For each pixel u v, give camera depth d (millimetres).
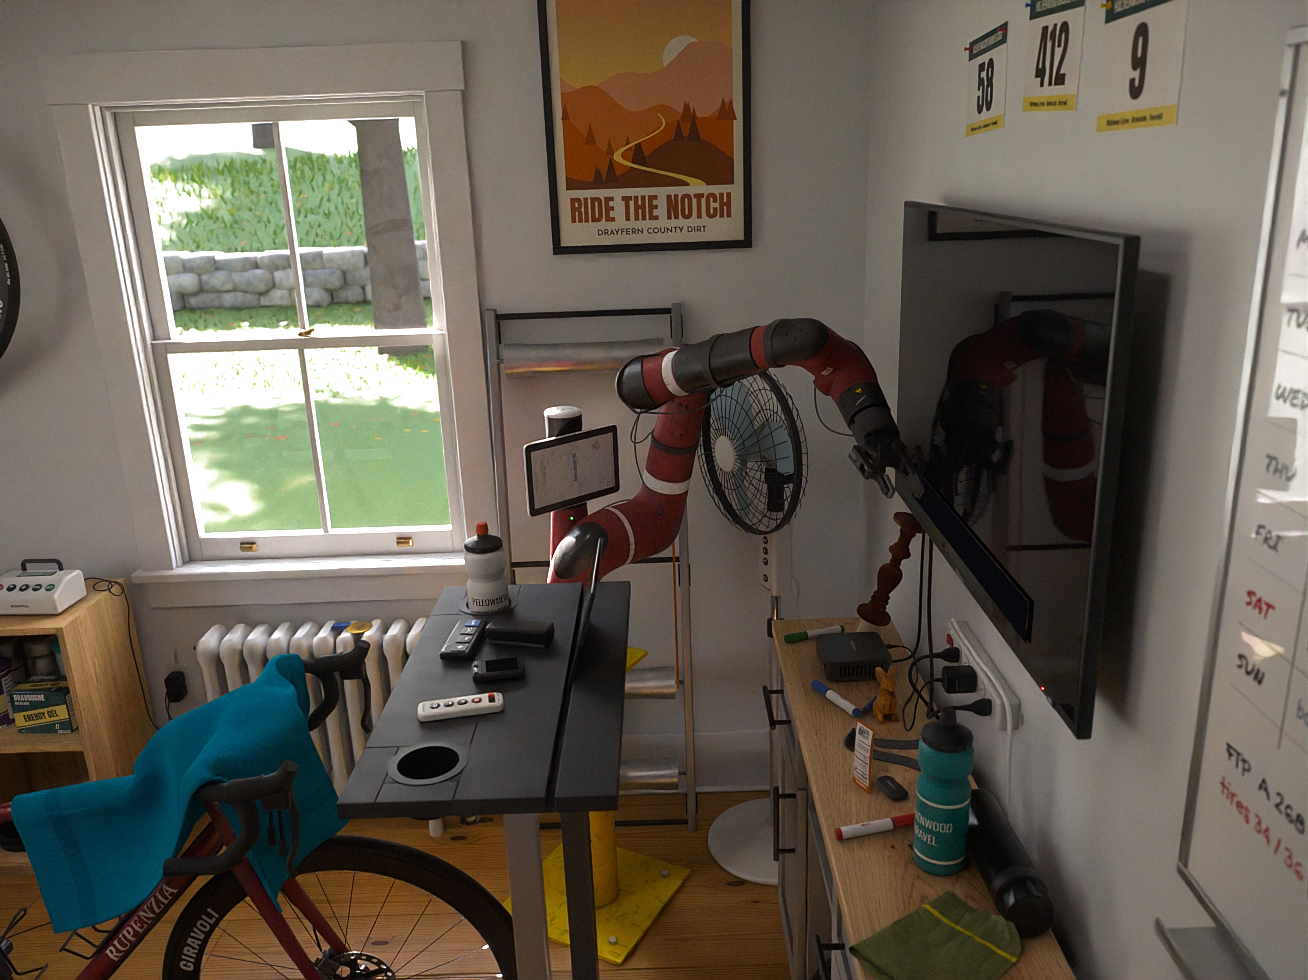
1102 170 1233
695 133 2560
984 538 1513
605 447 2359
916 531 2062
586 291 2683
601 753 1436
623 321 2706
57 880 1744
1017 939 1334
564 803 1343
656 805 3036
